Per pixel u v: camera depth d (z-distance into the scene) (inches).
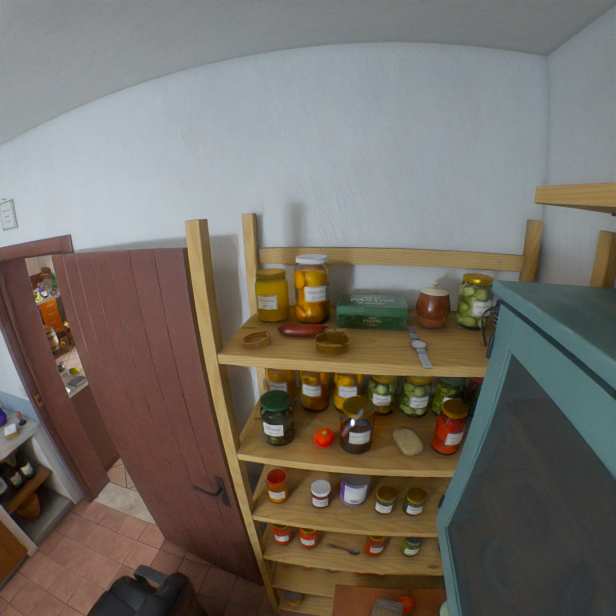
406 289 35.02
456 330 29.05
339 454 30.13
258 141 31.73
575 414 9.30
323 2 18.78
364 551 39.61
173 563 61.45
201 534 55.64
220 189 34.56
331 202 32.98
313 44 26.18
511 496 13.46
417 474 27.29
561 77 20.56
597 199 9.84
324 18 21.23
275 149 31.78
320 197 32.99
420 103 27.14
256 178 33.39
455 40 22.97
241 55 27.76
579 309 11.91
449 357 23.91
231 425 29.39
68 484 72.23
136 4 16.00
